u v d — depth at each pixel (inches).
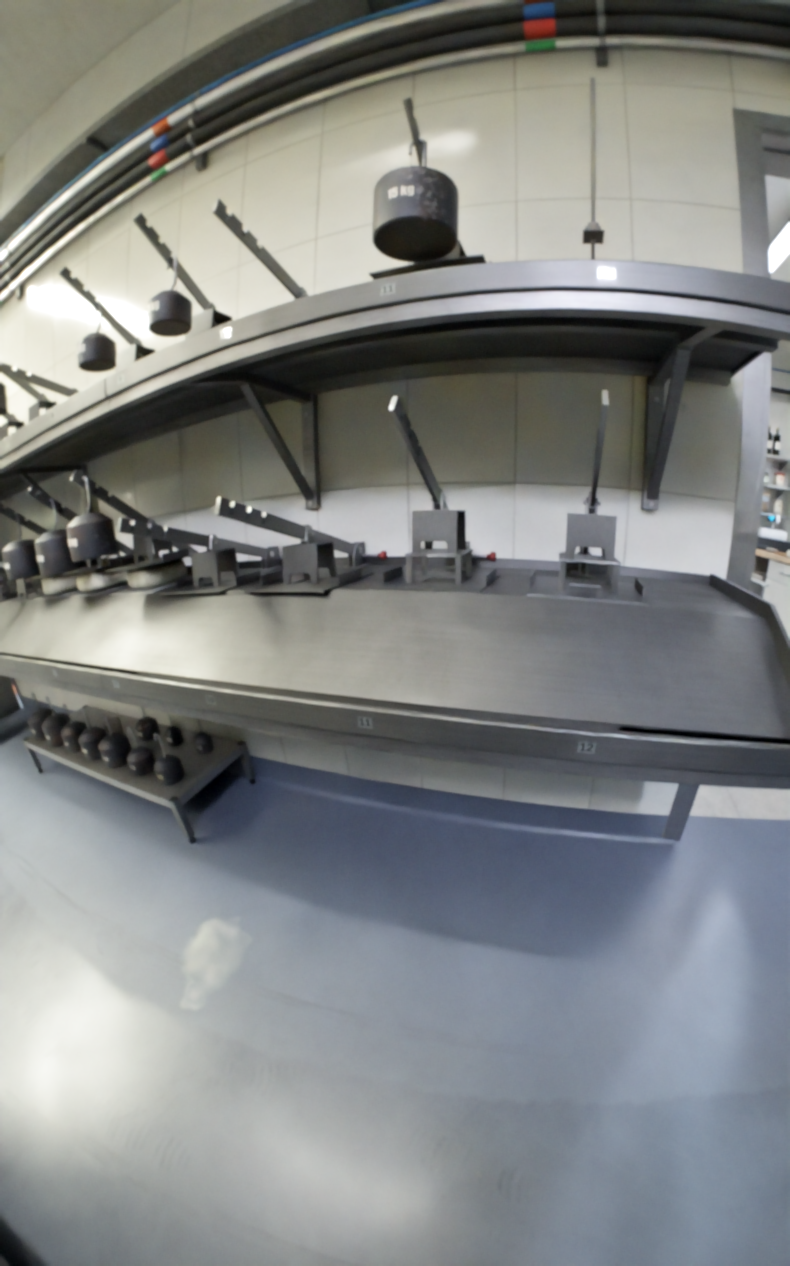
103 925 34.84
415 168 14.98
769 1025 27.28
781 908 39.56
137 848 47.01
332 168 26.62
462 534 34.06
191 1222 13.05
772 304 13.84
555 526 40.22
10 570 36.20
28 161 24.35
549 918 42.32
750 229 22.90
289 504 44.81
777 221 47.25
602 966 36.23
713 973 33.68
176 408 36.97
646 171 22.59
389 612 29.70
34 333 39.43
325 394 38.72
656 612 27.21
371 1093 24.69
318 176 27.19
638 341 26.34
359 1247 13.92
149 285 34.81
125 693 27.58
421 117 22.89
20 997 23.91
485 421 37.26
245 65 19.45
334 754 58.46
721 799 59.84
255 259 32.48
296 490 43.94
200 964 33.56
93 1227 10.40
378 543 44.71
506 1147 21.02
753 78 14.51
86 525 29.66
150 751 52.05
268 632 30.02
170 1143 17.65
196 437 43.26
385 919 41.99
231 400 38.65
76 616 37.05
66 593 43.66
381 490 42.20
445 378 36.08
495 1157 20.32
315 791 62.26
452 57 17.71
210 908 40.40
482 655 26.34
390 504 42.66
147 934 35.34
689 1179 17.11
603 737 20.24
